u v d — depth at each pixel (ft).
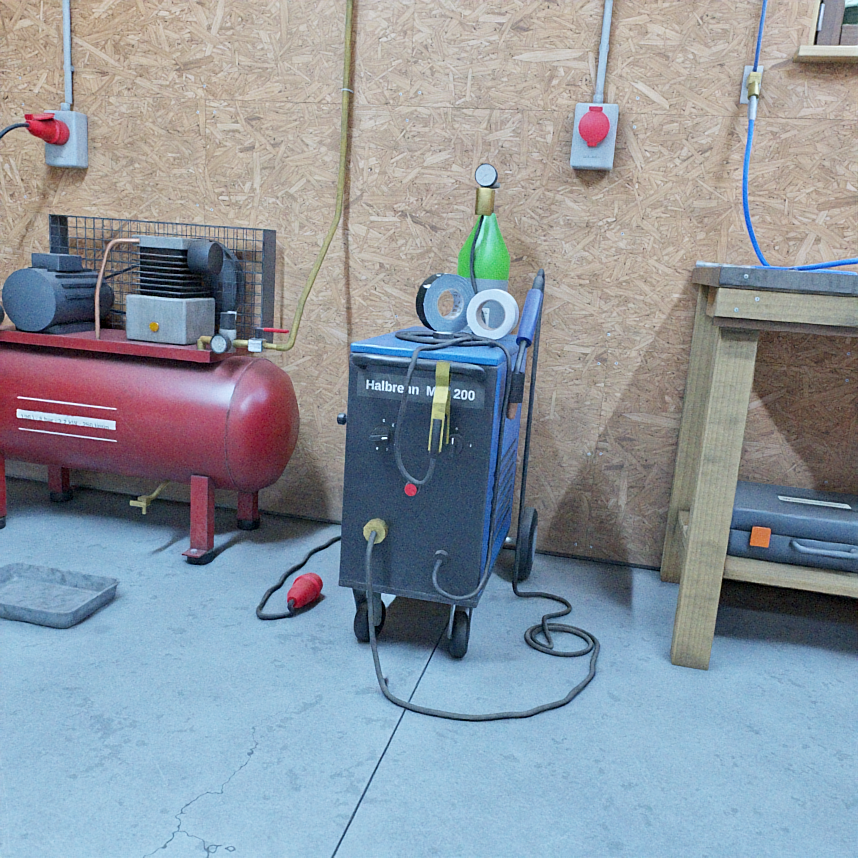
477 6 7.156
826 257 6.910
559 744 4.856
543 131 7.228
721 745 4.970
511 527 7.990
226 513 8.554
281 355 8.191
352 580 5.586
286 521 8.438
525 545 7.027
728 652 6.208
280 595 6.642
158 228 7.749
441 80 7.342
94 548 7.353
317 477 8.357
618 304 7.363
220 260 7.296
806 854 4.081
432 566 5.433
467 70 7.275
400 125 7.497
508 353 5.307
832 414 7.136
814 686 5.783
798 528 6.052
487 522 5.473
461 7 7.187
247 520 8.075
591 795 4.409
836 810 4.439
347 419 5.371
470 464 5.240
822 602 7.321
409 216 7.637
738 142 6.895
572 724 5.077
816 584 5.804
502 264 6.910
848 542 5.988
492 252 6.854
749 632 6.587
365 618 5.814
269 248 7.662
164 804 4.103
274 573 7.078
